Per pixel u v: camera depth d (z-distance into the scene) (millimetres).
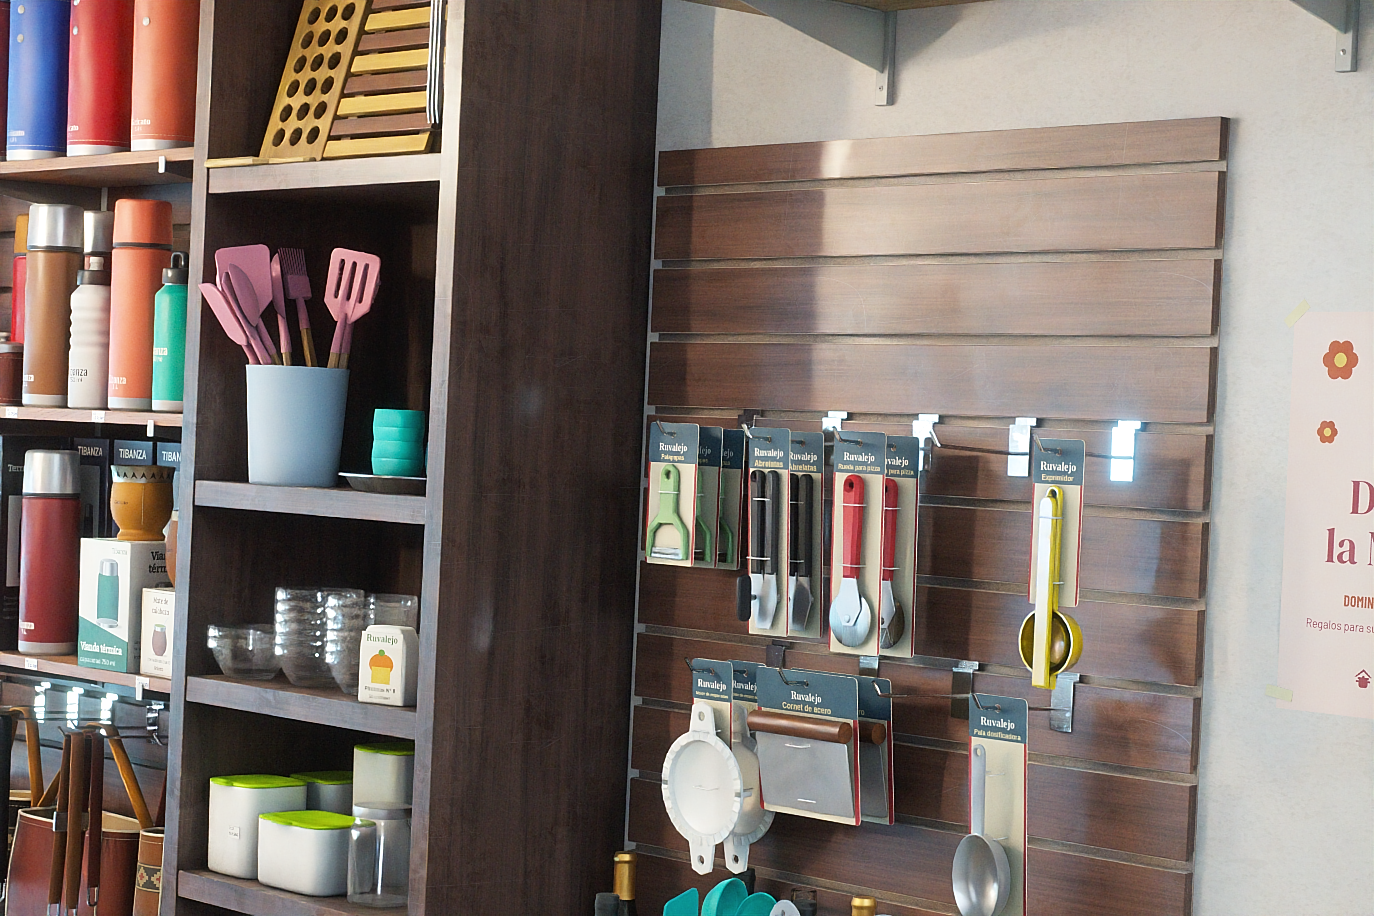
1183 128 3179
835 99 3594
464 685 3647
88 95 4403
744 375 3672
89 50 4402
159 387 4242
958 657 3398
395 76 3827
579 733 3780
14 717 4769
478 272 3637
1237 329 3142
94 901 4440
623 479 3815
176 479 4378
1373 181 3021
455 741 3641
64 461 4477
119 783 4710
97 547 4294
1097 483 3254
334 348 3946
